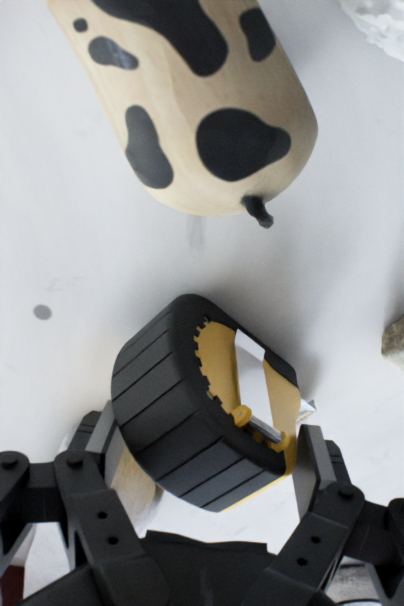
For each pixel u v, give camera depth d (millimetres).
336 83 159
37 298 205
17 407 240
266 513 295
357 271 201
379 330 218
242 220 187
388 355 207
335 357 225
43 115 163
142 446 160
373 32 122
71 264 196
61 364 225
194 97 95
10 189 178
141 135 102
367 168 176
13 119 164
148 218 186
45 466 145
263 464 156
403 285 205
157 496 244
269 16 147
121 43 91
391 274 202
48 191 179
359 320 214
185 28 89
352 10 120
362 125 167
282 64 98
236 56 93
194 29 89
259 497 284
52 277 199
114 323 212
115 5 86
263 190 110
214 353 179
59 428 248
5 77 155
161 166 105
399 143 171
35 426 248
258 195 111
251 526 303
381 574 133
